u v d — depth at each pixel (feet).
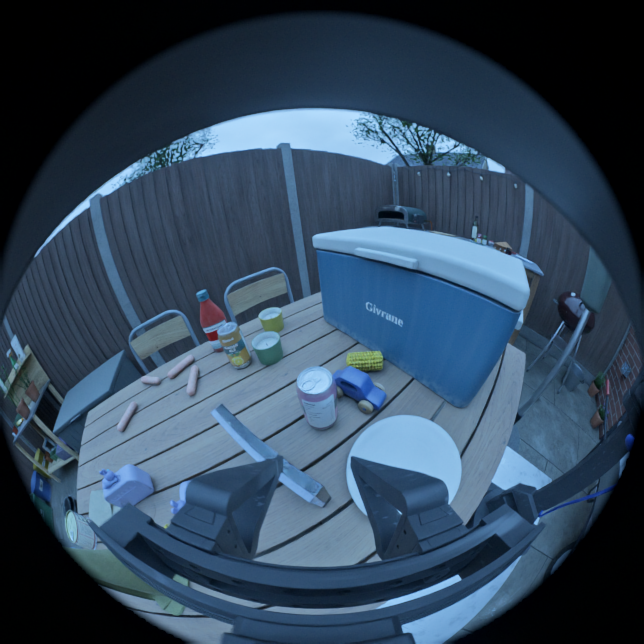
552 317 3.138
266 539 0.569
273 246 5.015
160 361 4.283
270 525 0.638
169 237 3.180
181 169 2.417
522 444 2.048
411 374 1.324
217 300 4.770
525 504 0.279
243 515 0.211
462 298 0.773
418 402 1.157
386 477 0.225
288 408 1.257
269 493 0.275
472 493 0.577
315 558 0.485
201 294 1.483
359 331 1.654
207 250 3.954
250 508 0.229
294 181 4.251
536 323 3.863
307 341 1.843
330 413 0.982
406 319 1.162
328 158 4.323
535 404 2.567
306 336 1.910
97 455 0.703
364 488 0.286
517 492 0.375
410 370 1.317
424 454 0.849
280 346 1.624
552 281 2.767
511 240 3.653
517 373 1.104
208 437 1.076
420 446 0.894
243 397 1.360
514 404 0.902
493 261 0.728
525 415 2.506
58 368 1.658
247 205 3.954
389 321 1.301
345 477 0.846
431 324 1.009
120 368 2.855
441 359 1.038
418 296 1.007
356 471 0.335
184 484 0.601
